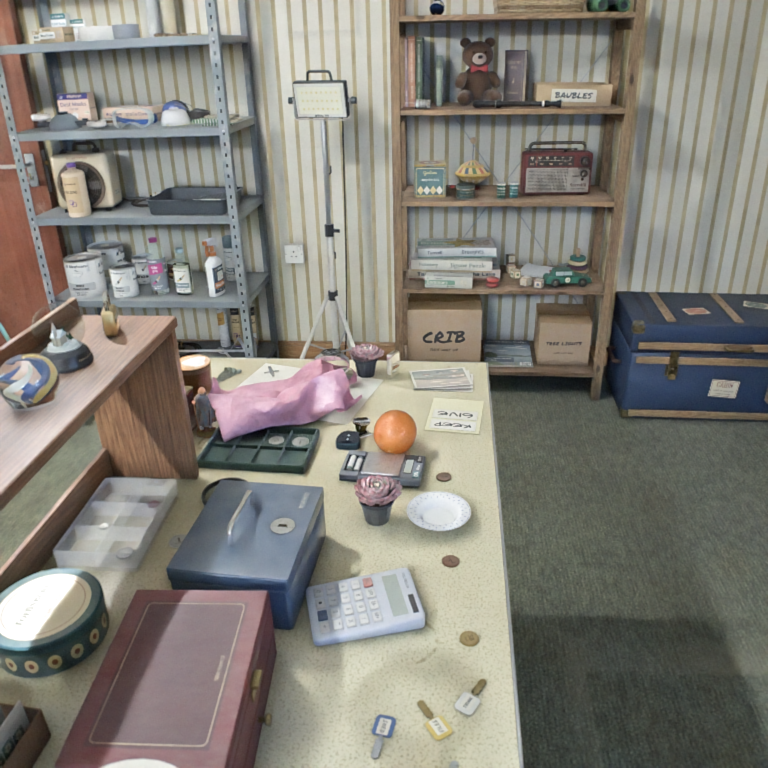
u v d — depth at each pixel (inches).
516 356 122.24
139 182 124.37
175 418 45.26
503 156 116.32
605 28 106.19
